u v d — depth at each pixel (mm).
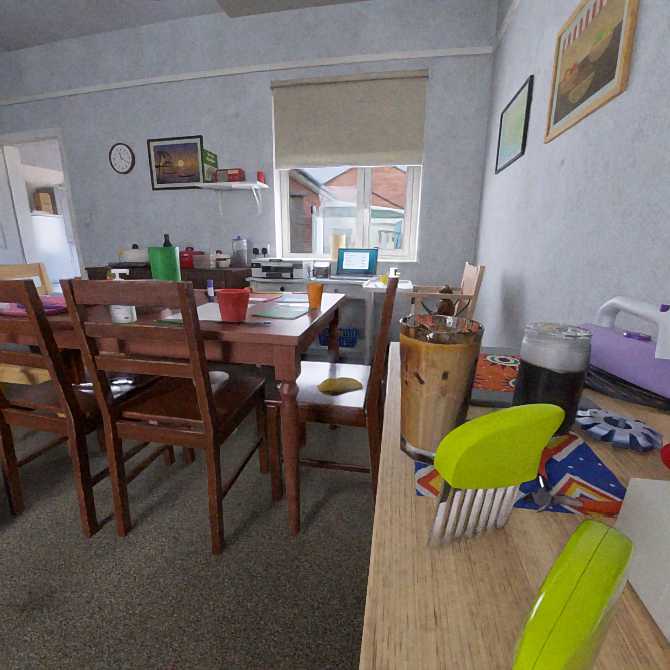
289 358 926
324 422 1165
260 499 1286
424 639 199
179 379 1323
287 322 1034
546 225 1288
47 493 1277
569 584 117
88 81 2722
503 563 249
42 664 731
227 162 2695
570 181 1110
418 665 185
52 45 2693
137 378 1326
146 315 1116
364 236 2810
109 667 736
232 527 1152
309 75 2412
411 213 2685
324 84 2400
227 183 2514
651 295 723
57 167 4294
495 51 2128
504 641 197
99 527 1131
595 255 949
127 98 2701
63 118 2852
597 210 946
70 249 4799
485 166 2300
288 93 2461
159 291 830
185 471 1437
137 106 2705
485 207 2254
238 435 1721
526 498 307
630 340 563
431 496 319
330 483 1380
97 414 1100
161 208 2909
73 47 2666
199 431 1001
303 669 751
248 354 972
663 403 511
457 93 2272
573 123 1071
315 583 960
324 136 2492
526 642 102
